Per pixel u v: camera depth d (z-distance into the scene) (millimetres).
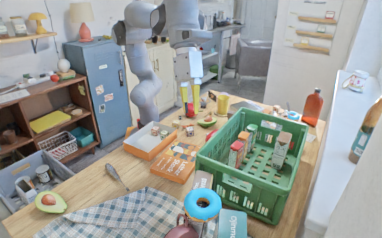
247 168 869
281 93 2139
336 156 579
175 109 2918
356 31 1297
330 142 637
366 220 228
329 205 437
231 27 3483
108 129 2099
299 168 882
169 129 1078
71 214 644
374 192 233
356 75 965
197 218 513
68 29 1836
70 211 684
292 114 1247
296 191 774
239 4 5897
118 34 923
